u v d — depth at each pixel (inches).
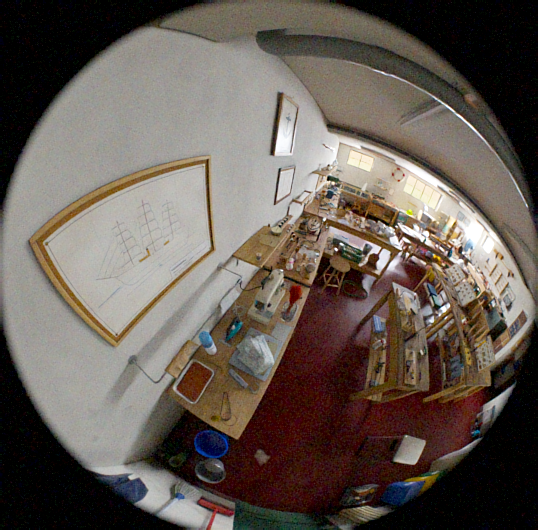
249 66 12.75
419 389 27.02
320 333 75.66
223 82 12.25
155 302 19.30
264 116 24.19
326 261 119.06
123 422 13.13
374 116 37.34
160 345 22.91
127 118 6.67
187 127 13.18
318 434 40.10
